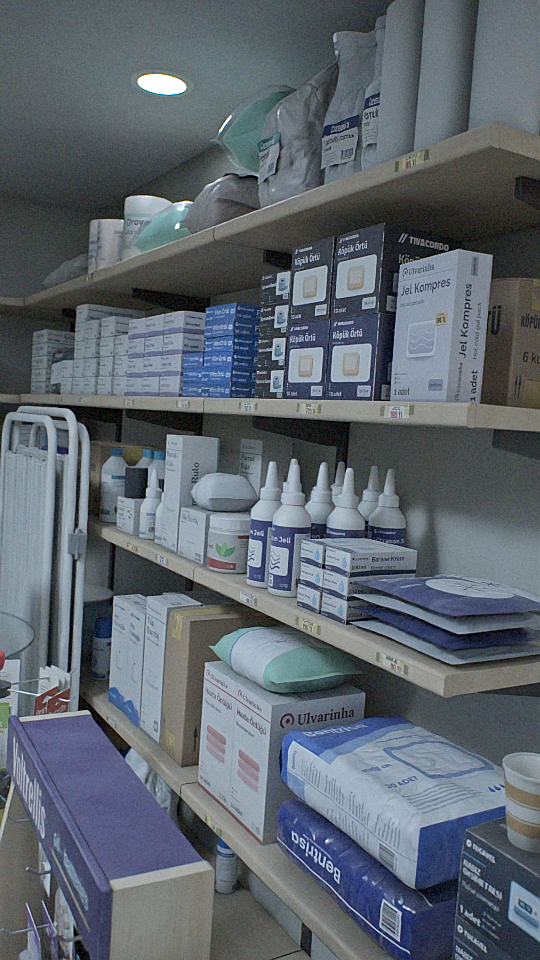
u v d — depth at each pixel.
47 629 2.039
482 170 1.032
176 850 0.802
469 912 0.839
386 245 1.157
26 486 2.216
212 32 1.631
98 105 2.062
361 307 1.194
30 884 1.131
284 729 1.410
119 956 0.737
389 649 1.088
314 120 1.431
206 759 1.598
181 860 0.785
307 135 1.426
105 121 2.173
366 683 1.668
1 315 3.043
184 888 0.761
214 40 1.665
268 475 1.437
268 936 1.863
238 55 1.726
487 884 0.818
